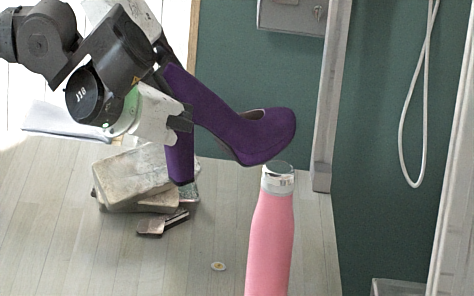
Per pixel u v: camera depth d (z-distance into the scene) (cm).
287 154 254.4
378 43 245.6
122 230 203.0
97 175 201.3
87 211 207.2
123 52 130.2
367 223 259.7
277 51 246.5
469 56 96.1
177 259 197.0
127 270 192.1
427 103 249.9
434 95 249.3
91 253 195.3
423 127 245.0
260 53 246.7
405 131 252.1
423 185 256.3
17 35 131.7
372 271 263.7
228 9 243.6
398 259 262.5
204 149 254.3
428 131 252.1
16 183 212.7
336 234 260.7
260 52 246.7
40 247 194.9
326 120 225.0
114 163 203.7
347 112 250.9
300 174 230.3
